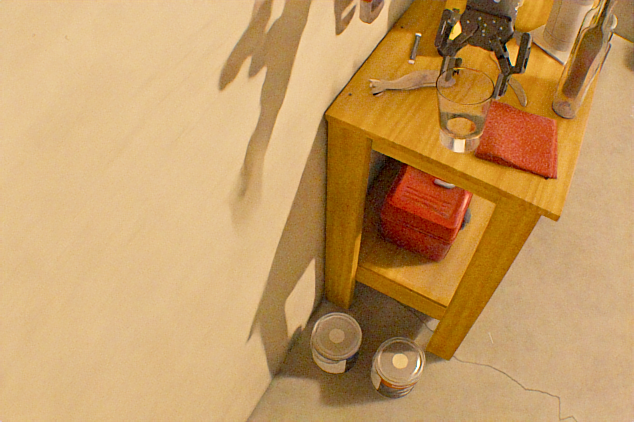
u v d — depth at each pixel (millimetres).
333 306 1778
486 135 1007
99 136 509
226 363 1167
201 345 989
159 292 758
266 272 1156
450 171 992
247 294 1105
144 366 805
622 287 1805
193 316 902
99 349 664
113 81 493
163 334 823
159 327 801
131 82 518
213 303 959
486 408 1579
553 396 1591
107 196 561
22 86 391
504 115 1038
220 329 1046
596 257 1878
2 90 373
